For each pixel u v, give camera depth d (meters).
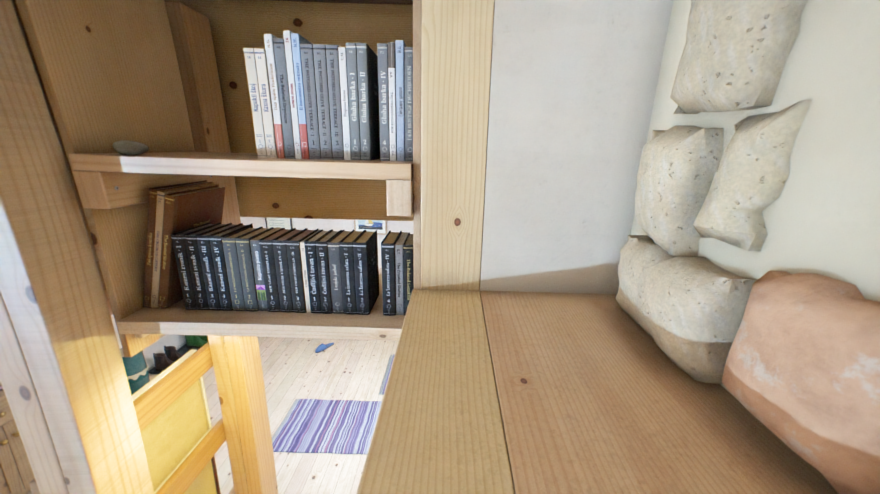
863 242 0.279
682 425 0.347
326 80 0.641
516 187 0.599
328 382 3.719
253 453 1.256
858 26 0.290
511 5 0.524
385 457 0.303
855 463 0.261
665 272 0.436
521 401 0.373
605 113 0.563
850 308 0.266
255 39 1.013
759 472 0.303
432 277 0.646
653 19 0.527
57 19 0.605
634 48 0.537
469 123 0.571
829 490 0.293
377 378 3.802
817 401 0.272
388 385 0.392
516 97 0.559
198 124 0.946
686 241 0.448
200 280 0.733
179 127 0.847
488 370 0.423
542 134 0.574
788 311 0.292
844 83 0.296
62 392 0.642
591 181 0.594
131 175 0.677
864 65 0.284
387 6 0.984
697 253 0.448
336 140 0.669
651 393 0.390
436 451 0.310
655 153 0.467
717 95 0.379
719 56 0.373
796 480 0.299
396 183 0.616
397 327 0.702
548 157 0.584
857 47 0.290
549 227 0.617
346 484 2.627
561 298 0.626
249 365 1.192
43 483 0.699
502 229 0.619
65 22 0.616
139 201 0.694
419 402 0.368
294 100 0.652
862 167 0.281
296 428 3.111
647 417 0.356
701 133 0.416
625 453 0.314
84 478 0.696
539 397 0.379
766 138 0.339
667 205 0.445
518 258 0.634
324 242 0.706
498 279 0.646
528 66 0.546
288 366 3.964
